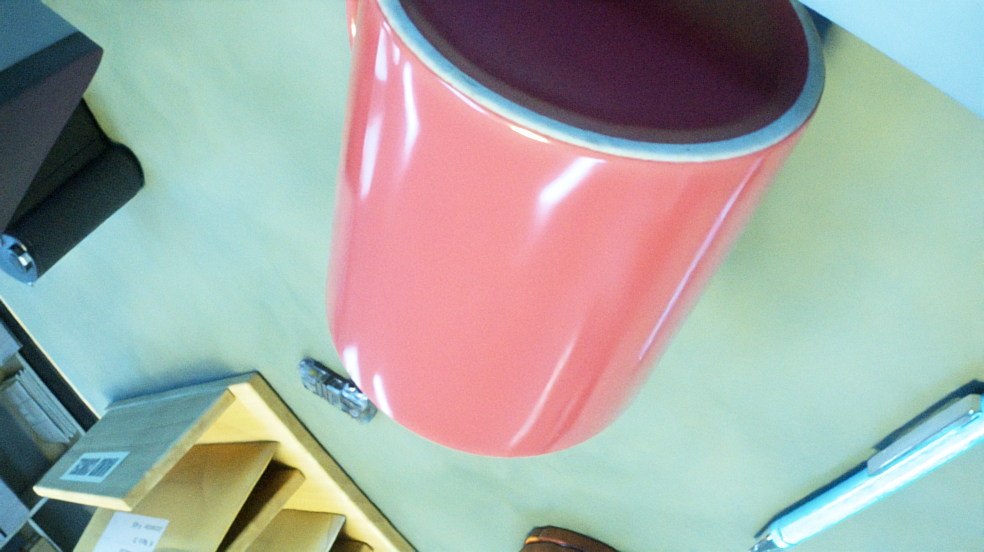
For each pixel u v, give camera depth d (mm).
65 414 3878
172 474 528
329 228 328
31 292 592
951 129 177
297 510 515
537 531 384
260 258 371
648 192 137
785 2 165
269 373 438
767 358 250
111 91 356
